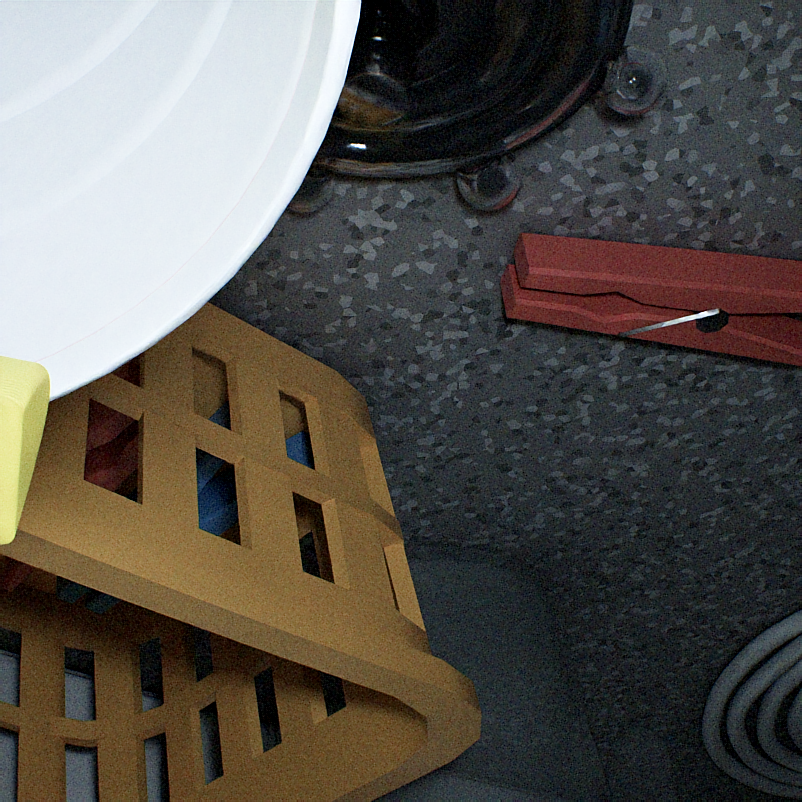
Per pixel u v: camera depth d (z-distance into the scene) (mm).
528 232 231
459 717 213
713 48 202
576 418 274
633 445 284
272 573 198
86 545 167
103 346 88
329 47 69
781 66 206
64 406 186
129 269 88
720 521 311
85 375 88
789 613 352
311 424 235
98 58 99
